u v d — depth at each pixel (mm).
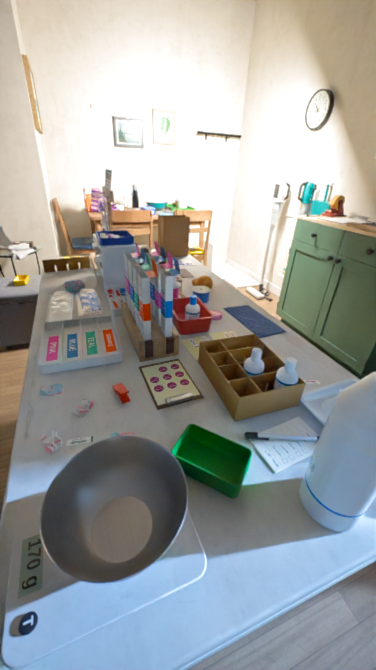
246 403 545
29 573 326
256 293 2996
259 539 384
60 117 2669
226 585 340
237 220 3636
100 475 400
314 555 371
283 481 457
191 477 453
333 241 1848
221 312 984
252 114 3064
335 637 831
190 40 2738
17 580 321
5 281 1986
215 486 431
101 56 2568
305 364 740
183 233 1507
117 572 315
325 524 396
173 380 655
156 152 3092
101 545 350
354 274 1750
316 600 901
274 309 2788
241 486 436
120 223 2636
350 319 1822
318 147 2345
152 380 651
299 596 337
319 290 2015
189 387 636
